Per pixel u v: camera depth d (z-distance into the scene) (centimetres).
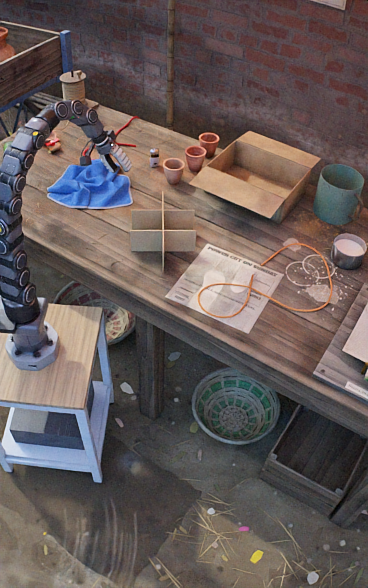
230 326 147.8
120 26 310.2
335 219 177.0
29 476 193.6
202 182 174.0
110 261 162.4
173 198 184.0
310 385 136.0
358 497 165.2
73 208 178.4
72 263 163.3
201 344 153.6
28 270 138.5
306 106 279.5
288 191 189.4
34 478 193.2
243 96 297.6
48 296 254.9
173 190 187.0
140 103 343.5
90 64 344.0
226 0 262.2
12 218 124.1
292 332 147.3
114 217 176.1
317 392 135.8
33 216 175.0
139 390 202.4
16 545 175.2
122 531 181.9
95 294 250.3
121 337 224.3
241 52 279.1
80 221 174.1
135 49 316.2
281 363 140.2
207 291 155.8
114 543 178.6
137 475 197.0
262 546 180.5
